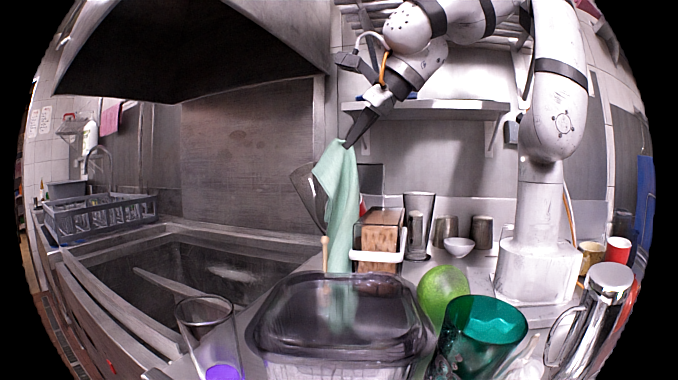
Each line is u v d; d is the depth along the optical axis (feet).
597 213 1.777
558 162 0.986
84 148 3.952
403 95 1.357
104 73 1.875
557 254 0.950
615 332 0.414
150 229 2.764
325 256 1.267
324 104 2.651
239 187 2.750
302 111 2.449
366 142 2.566
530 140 0.882
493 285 1.224
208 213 2.933
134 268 2.184
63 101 4.786
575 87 0.632
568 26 0.574
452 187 2.366
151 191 3.619
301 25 1.711
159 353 2.154
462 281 0.892
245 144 2.678
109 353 0.937
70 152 5.375
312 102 2.411
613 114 1.596
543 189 0.990
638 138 1.364
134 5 1.932
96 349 1.123
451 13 0.997
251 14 1.170
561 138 0.713
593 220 1.803
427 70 1.273
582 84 0.612
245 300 2.694
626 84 1.317
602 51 1.467
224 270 2.740
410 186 2.490
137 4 1.971
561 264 0.904
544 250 0.995
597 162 1.790
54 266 1.350
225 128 2.745
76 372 1.622
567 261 0.889
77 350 2.477
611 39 1.077
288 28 1.544
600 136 1.737
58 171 5.044
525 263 1.004
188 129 2.932
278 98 2.514
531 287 0.976
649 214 0.846
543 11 0.638
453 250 1.854
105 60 1.834
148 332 0.857
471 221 2.269
